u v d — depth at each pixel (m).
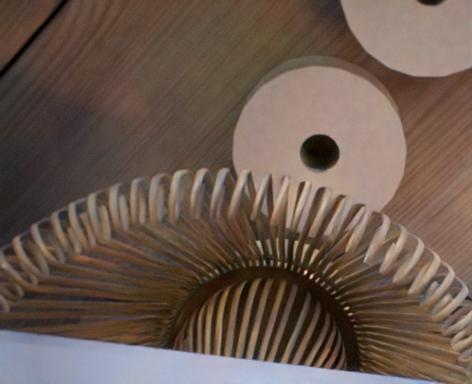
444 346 0.456
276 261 0.150
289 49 0.401
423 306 0.098
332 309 0.160
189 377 0.065
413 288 0.099
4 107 0.404
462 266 0.443
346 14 0.374
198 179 0.094
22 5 0.388
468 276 0.445
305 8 0.394
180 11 0.392
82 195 0.421
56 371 0.062
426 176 0.425
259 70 0.403
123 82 0.402
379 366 0.149
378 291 0.134
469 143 0.420
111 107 0.406
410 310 0.448
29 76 0.400
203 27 0.395
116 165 0.416
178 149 0.415
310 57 0.401
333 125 0.391
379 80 0.408
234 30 0.396
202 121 0.411
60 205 0.422
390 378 0.074
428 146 0.420
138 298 0.139
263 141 0.392
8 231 0.425
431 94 0.411
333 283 0.154
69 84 0.402
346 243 0.124
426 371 0.132
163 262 0.135
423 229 0.435
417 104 0.412
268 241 0.197
